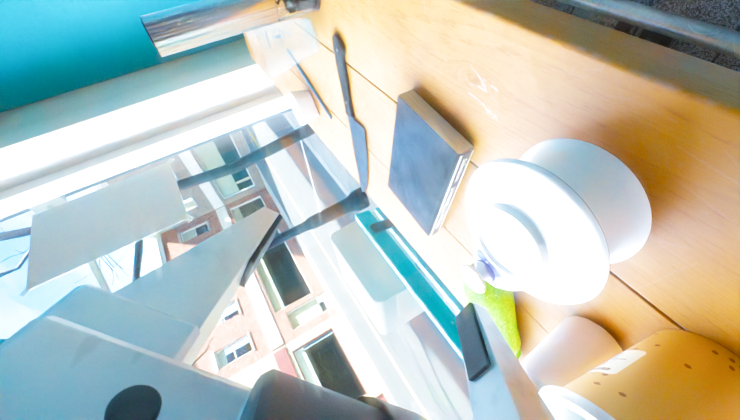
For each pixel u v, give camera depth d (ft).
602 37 0.696
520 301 1.271
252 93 4.097
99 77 3.846
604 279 0.591
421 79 1.186
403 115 1.271
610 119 0.686
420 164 1.327
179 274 0.272
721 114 0.534
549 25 0.749
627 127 0.664
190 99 3.765
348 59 1.629
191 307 0.252
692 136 0.579
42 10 3.259
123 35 3.707
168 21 1.366
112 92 3.706
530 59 0.782
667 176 0.641
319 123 2.582
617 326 0.914
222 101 3.843
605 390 0.661
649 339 0.774
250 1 1.466
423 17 1.034
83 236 3.033
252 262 0.340
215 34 1.472
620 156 0.702
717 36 2.003
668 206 0.664
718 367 0.660
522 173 0.633
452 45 0.980
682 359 0.681
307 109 2.425
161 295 0.248
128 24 3.667
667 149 0.621
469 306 0.471
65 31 3.442
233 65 3.905
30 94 3.629
